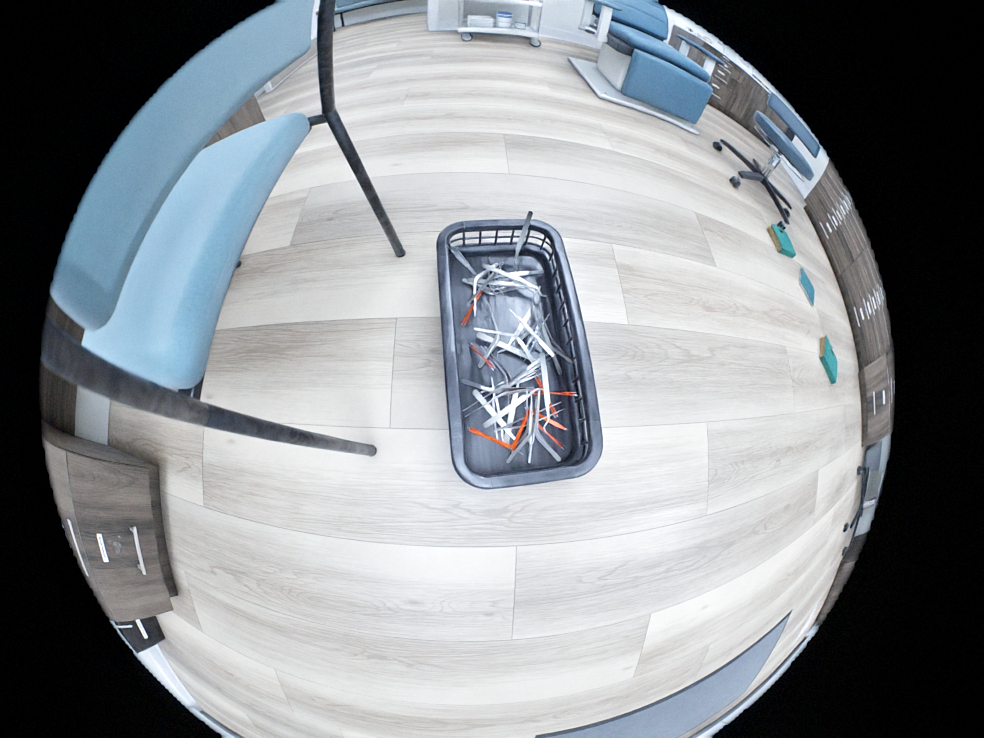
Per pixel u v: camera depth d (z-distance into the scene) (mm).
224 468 623
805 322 745
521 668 531
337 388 670
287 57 151
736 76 589
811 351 717
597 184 813
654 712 438
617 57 795
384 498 622
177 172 116
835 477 596
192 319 225
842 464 605
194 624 496
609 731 433
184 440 633
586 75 1011
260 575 568
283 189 810
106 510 297
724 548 583
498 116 891
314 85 1033
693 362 692
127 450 612
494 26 1086
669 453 643
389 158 828
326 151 850
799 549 547
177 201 256
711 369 689
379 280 726
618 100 954
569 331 665
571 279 607
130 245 98
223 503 604
